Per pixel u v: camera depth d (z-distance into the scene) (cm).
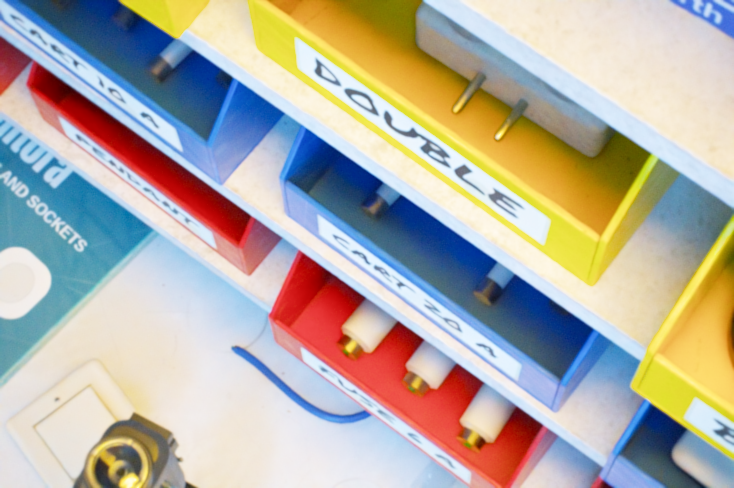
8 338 135.6
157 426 101.3
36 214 138.8
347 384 98.6
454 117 68.8
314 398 135.7
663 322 66.5
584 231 62.7
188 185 105.6
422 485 133.4
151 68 87.8
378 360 102.0
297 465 134.0
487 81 67.9
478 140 68.5
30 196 139.3
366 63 69.6
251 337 137.3
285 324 101.2
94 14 89.9
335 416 134.6
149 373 136.5
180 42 88.3
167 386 136.2
